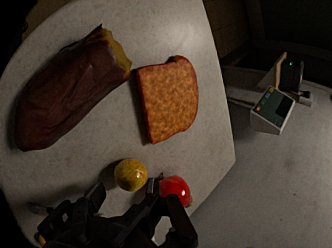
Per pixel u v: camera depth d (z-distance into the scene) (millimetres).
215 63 261
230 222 451
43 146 81
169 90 197
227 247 388
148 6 138
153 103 188
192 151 314
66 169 140
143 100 177
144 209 95
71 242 52
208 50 236
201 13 193
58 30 83
